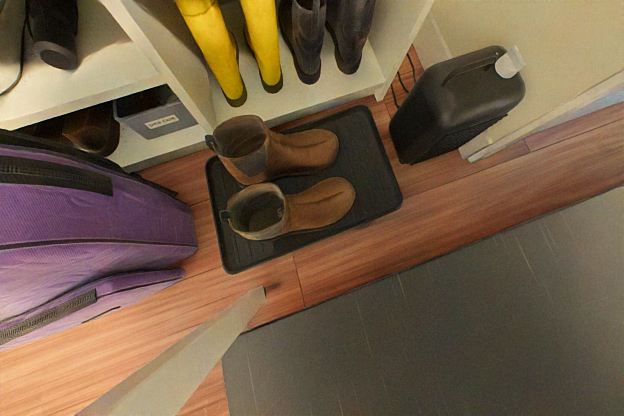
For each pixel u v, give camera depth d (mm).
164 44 324
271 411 261
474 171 564
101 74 333
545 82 374
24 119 325
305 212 436
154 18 311
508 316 283
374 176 557
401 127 495
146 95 481
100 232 261
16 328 284
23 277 227
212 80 542
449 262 297
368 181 551
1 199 196
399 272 295
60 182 234
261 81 522
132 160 499
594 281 291
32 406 458
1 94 321
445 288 290
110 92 332
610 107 602
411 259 518
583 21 315
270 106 527
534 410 261
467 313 283
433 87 383
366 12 409
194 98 401
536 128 413
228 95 488
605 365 271
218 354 213
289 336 278
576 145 578
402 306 285
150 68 336
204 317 493
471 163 568
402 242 527
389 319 282
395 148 547
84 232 244
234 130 411
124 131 514
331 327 280
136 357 476
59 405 458
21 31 343
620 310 284
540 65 375
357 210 539
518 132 437
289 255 521
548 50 360
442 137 411
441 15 540
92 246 252
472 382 267
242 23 578
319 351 274
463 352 274
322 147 510
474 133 450
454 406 262
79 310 300
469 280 292
